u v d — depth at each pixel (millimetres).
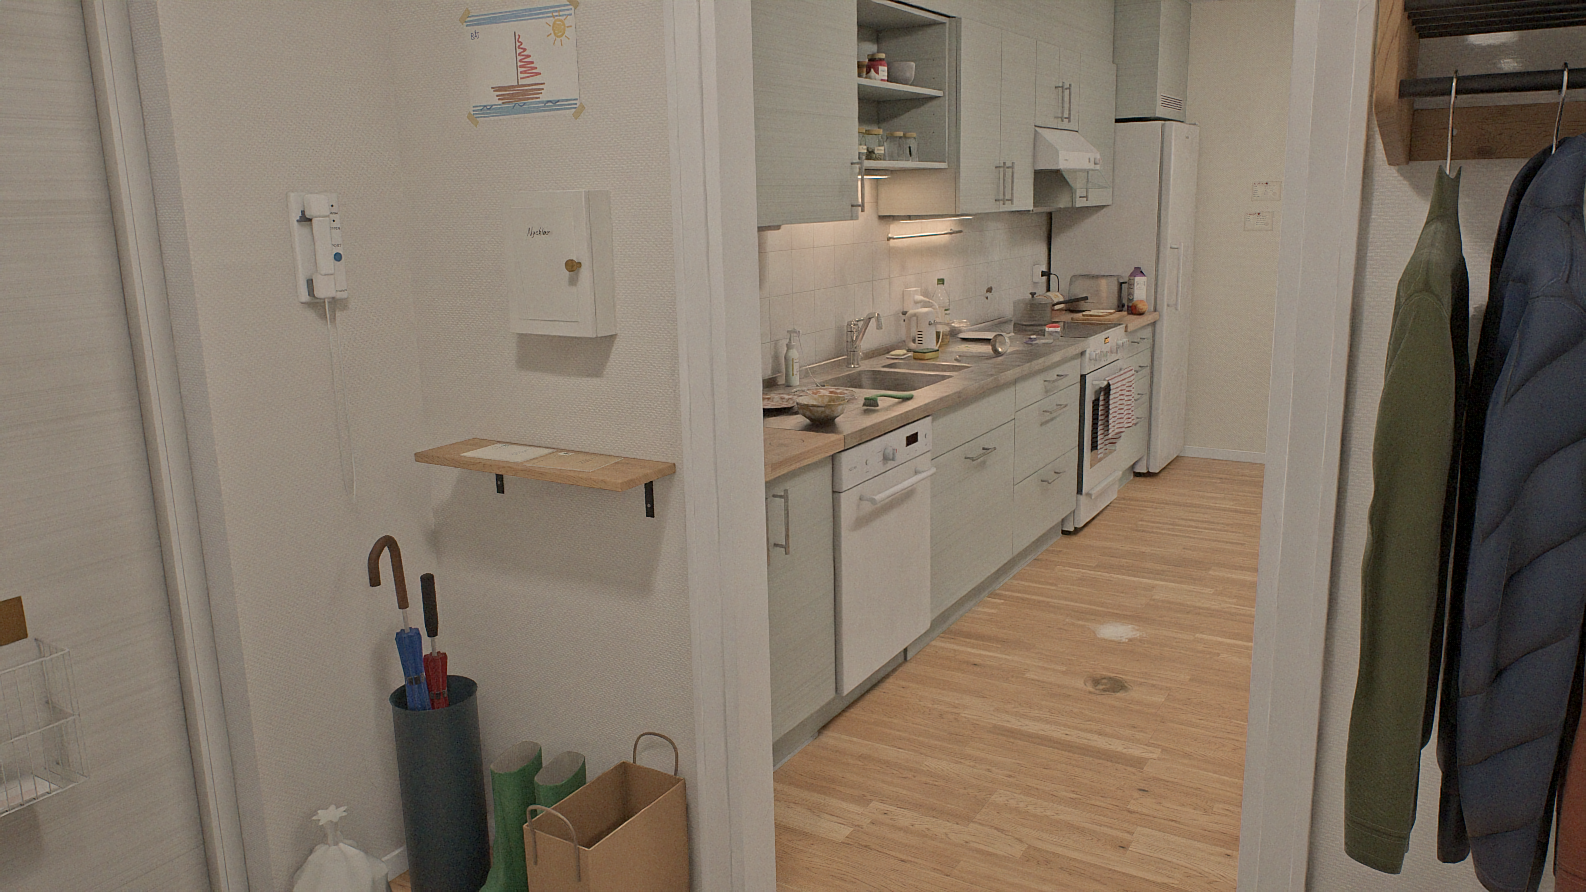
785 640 2929
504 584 2551
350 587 2455
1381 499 1104
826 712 3327
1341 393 1559
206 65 2080
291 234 2252
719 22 1999
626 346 2232
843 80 3383
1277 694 1689
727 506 2177
